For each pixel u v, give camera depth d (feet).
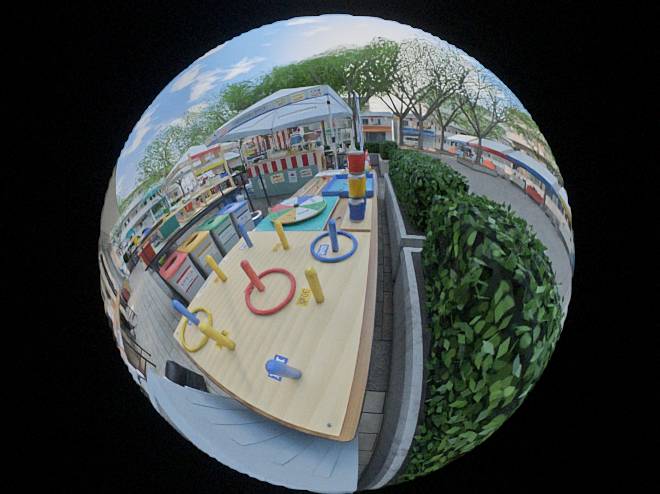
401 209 3.935
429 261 1.876
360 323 0.938
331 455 0.428
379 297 3.731
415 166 2.708
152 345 2.112
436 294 1.585
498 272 0.623
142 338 2.023
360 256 1.410
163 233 3.007
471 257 0.921
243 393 0.585
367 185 3.326
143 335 2.190
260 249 1.686
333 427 0.457
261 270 1.417
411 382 1.176
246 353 0.809
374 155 14.977
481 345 0.573
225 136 8.386
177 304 0.767
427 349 1.405
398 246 3.427
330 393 0.622
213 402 0.644
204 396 0.634
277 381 0.677
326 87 4.455
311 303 1.096
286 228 2.085
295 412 0.530
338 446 0.617
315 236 1.738
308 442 0.623
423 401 0.947
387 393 2.026
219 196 5.399
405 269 2.467
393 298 3.542
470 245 0.947
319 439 0.745
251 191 11.427
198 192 4.115
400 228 3.276
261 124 11.143
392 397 1.651
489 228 0.873
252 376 0.687
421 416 0.807
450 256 1.307
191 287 3.228
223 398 0.887
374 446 1.132
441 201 1.513
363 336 0.997
